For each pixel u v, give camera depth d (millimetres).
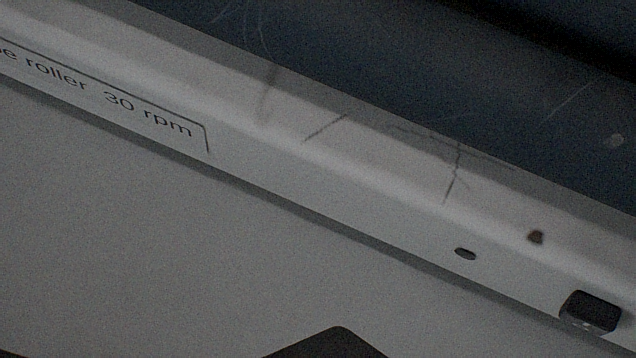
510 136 311
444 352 370
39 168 386
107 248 378
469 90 309
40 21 347
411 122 340
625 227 331
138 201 383
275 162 351
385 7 314
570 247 329
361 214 358
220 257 378
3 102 393
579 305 335
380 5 314
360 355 182
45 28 347
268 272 377
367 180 336
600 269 328
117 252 378
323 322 372
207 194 385
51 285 374
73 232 380
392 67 312
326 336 177
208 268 377
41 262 376
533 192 334
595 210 333
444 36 311
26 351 368
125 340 369
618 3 318
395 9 314
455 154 337
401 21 312
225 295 374
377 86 316
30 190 384
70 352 368
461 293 376
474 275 362
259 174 365
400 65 312
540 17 326
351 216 363
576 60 316
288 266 378
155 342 369
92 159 388
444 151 337
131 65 344
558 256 329
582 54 348
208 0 319
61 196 383
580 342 372
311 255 379
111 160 388
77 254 378
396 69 312
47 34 347
